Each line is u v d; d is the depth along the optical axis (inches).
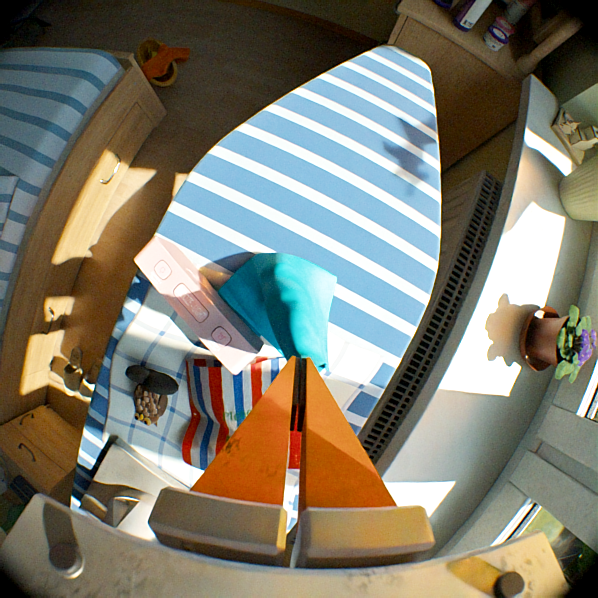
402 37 20.23
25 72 23.56
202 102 46.10
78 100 25.72
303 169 13.23
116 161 40.82
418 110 13.41
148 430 13.23
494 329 15.19
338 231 13.40
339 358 13.55
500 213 15.88
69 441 40.78
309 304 8.33
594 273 13.84
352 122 13.27
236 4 45.24
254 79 46.40
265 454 2.72
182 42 45.15
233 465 2.51
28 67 23.50
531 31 15.09
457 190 24.14
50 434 38.66
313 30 46.46
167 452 13.30
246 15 45.55
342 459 2.71
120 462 12.48
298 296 8.03
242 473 2.43
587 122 13.94
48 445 36.02
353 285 13.51
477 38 16.60
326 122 13.20
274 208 13.23
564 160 15.26
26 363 37.33
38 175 26.37
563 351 11.59
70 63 24.04
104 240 46.08
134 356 13.08
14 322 31.79
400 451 15.14
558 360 12.71
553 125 14.73
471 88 21.86
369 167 13.38
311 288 11.74
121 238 46.26
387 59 13.23
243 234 13.20
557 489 9.91
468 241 20.19
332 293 13.38
